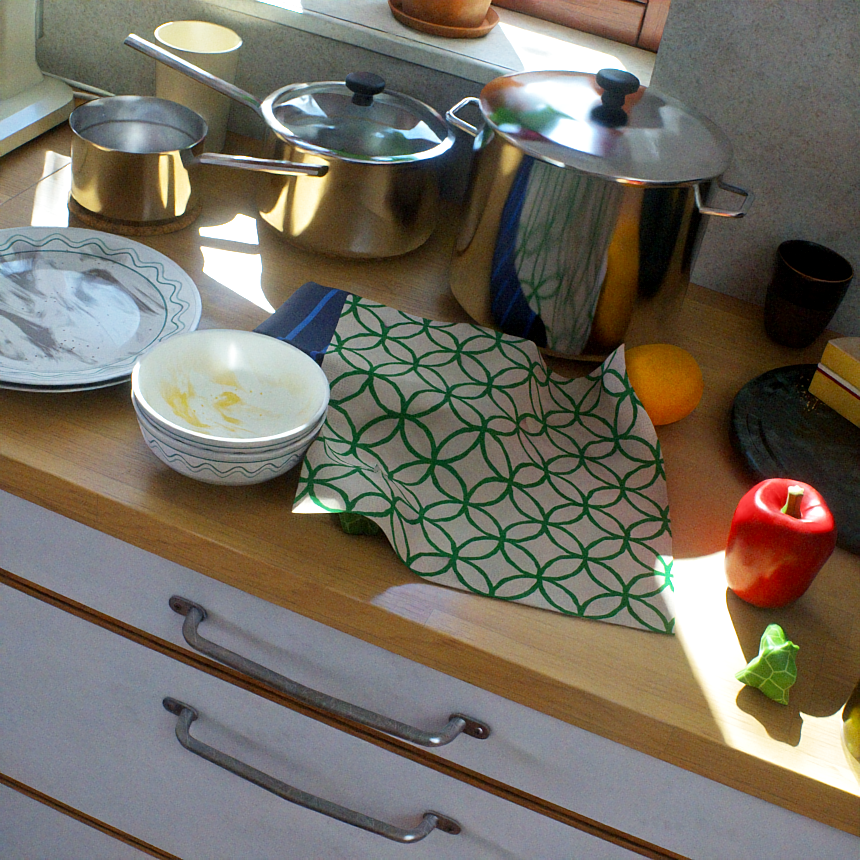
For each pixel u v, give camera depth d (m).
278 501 1.030
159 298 1.200
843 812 0.893
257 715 1.095
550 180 1.141
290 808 1.145
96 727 1.190
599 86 1.233
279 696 1.076
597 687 0.926
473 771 1.034
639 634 0.977
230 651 1.020
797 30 1.268
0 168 1.392
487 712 0.994
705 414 1.233
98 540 1.056
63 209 1.342
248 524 1.002
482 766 1.027
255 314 1.241
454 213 1.479
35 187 1.371
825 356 1.225
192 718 1.119
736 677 0.937
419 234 1.364
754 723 0.922
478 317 1.254
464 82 1.425
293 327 1.154
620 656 0.955
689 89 1.339
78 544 1.068
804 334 1.341
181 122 1.378
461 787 1.049
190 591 1.046
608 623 0.981
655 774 0.964
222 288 1.269
